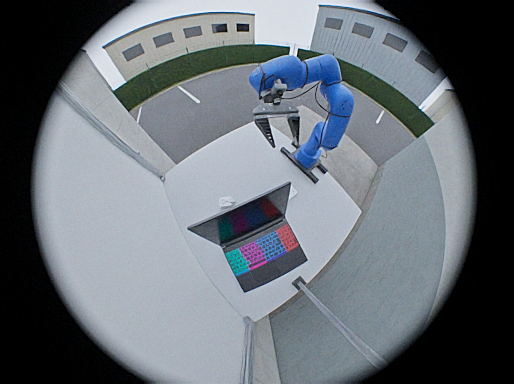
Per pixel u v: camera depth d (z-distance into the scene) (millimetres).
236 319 311
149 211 369
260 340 405
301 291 922
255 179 647
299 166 641
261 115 293
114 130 441
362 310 308
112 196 208
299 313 636
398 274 294
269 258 464
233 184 636
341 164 1798
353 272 647
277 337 481
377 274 435
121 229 193
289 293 401
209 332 178
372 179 1672
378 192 1231
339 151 1934
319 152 593
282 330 535
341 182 1644
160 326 103
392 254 439
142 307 109
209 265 462
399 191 782
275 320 695
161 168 1091
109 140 254
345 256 914
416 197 495
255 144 756
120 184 263
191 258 439
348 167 1775
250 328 281
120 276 116
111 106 420
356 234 1054
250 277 428
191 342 116
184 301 220
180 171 680
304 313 605
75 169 96
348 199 588
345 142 2064
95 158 171
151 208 393
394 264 370
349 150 1964
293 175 656
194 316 198
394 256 412
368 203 1309
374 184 1515
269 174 659
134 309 91
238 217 357
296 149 693
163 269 252
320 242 499
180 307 191
